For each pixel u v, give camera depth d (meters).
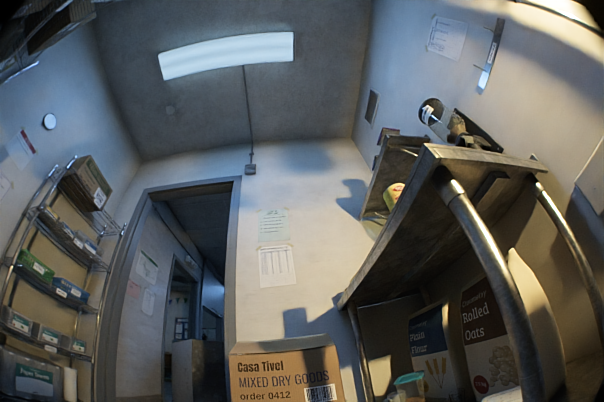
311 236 1.417
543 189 0.344
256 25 1.220
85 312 0.879
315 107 1.921
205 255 3.877
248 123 1.968
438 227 0.545
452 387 0.466
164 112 1.667
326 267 1.274
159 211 2.423
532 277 0.317
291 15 1.184
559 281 0.302
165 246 2.500
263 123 1.995
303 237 1.411
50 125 0.665
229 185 1.774
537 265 0.408
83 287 0.982
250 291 1.168
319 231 1.443
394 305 1.107
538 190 0.358
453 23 0.523
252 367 0.588
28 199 0.559
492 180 0.372
